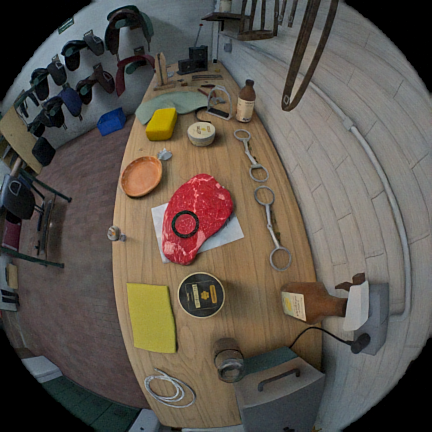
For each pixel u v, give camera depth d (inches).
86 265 45.23
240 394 5.96
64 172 60.88
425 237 2.68
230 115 23.75
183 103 26.03
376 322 4.93
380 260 7.02
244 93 18.91
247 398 5.31
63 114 46.52
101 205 54.77
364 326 6.00
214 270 15.71
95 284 43.15
